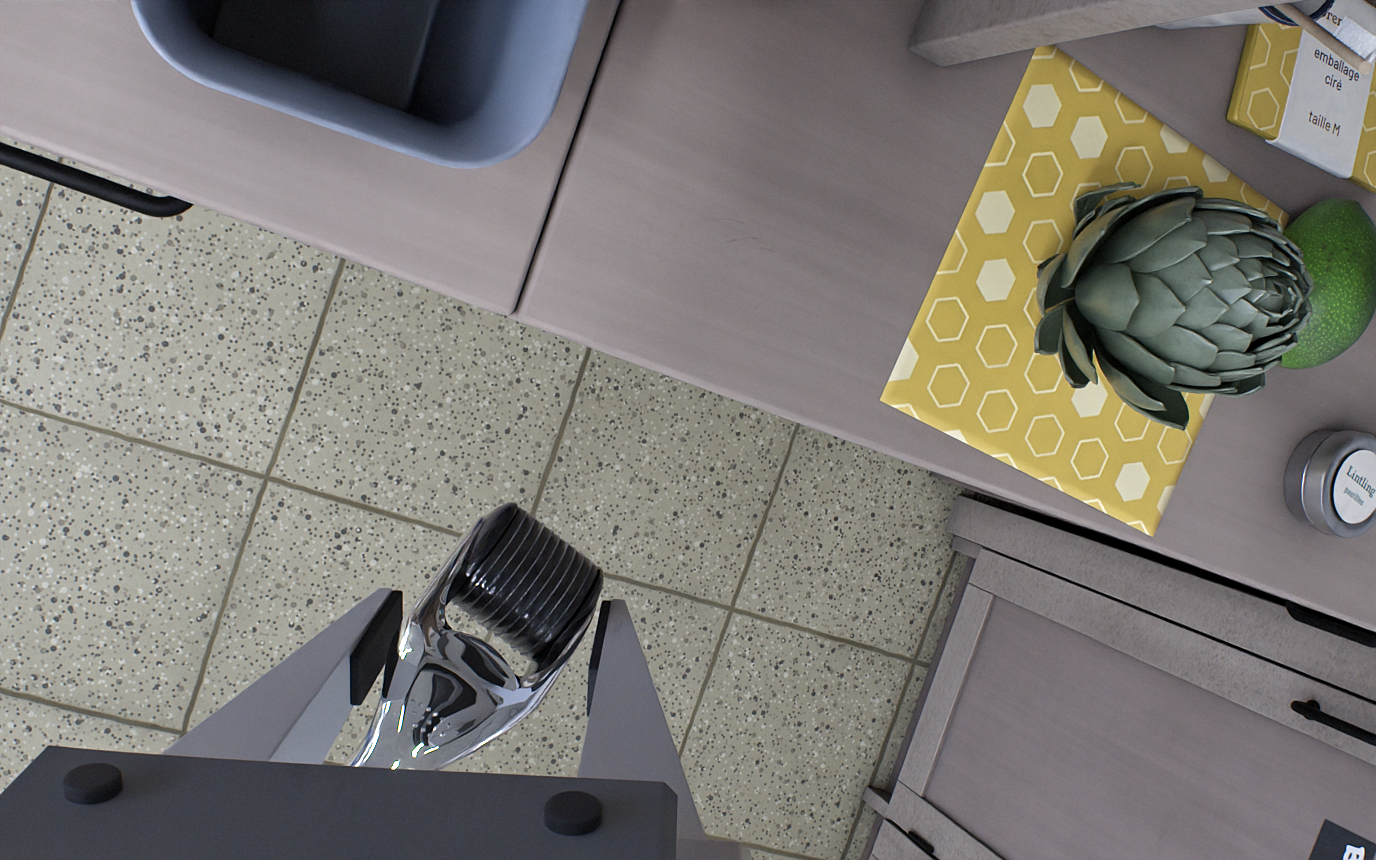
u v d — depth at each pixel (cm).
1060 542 151.1
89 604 133.0
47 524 130.3
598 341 56.8
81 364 129.1
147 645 135.9
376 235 52.5
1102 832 133.0
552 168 54.8
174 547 135.3
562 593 23.1
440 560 146.4
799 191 59.3
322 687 20.2
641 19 55.2
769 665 165.0
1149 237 57.4
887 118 60.4
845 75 59.2
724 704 163.4
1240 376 57.9
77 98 47.5
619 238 56.4
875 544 168.1
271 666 141.2
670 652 159.3
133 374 131.1
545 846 12.3
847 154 59.9
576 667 154.9
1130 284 56.4
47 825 12.1
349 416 139.9
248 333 134.7
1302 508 72.9
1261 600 123.2
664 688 159.8
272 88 37.4
